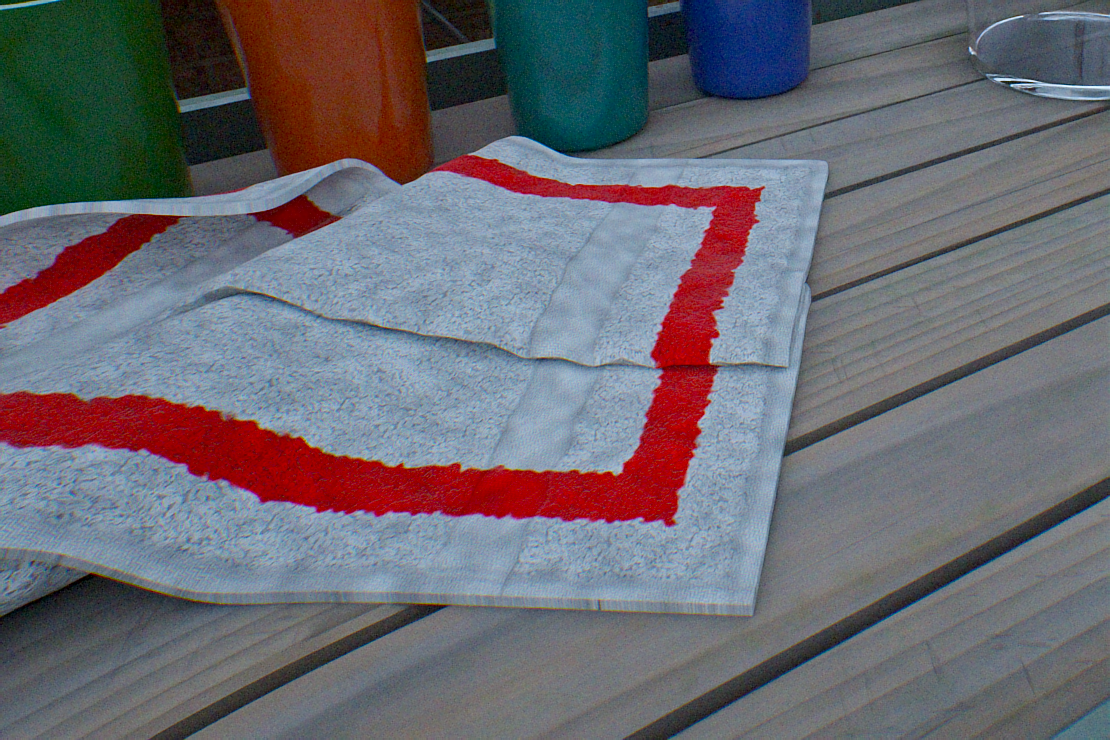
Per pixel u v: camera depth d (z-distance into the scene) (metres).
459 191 0.426
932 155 0.485
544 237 0.396
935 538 0.285
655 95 0.551
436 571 0.274
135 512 0.273
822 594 0.270
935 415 0.328
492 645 0.258
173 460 0.284
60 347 0.364
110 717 0.251
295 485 0.295
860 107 0.533
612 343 0.345
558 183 0.454
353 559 0.278
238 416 0.301
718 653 0.255
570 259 0.380
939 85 0.556
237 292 0.345
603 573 0.272
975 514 0.292
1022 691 0.245
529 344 0.344
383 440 0.314
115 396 0.296
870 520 0.291
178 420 0.292
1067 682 0.247
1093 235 0.420
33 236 0.382
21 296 0.389
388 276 0.358
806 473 0.307
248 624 0.267
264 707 0.248
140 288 0.393
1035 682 0.247
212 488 0.285
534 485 0.300
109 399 0.294
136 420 0.289
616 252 0.396
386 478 0.303
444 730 0.240
